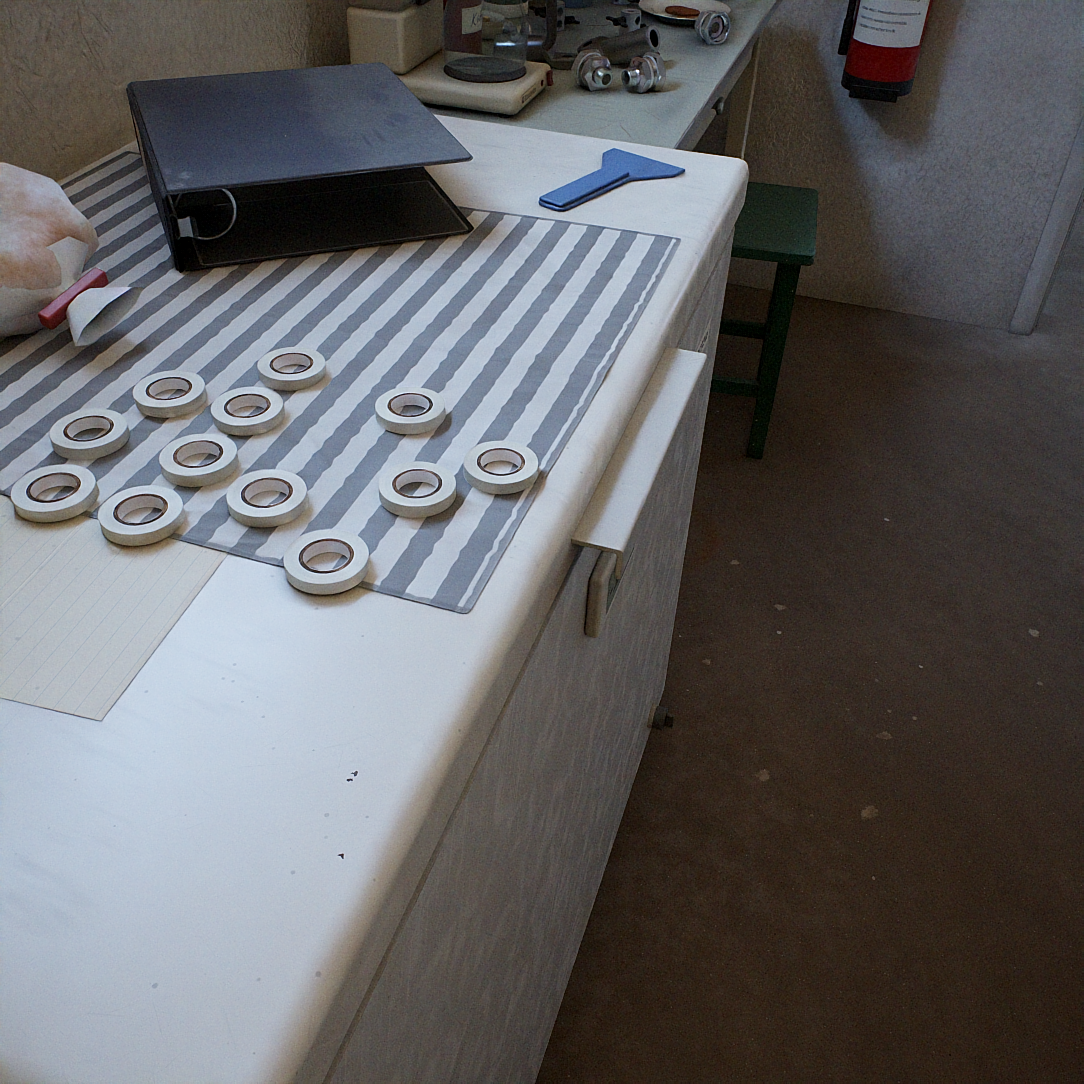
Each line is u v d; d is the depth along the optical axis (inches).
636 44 67.41
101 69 46.77
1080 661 69.59
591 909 52.24
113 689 20.67
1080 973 52.79
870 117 97.00
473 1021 28.98
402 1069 22.47
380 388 29.44
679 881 56.05
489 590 23.22
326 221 37.61
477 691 21.21
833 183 101.53
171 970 16.34
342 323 32.17
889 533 79.36
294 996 16.11
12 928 16.80
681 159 43.95
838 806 60.08
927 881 56.53
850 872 56.80
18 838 18.06
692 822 58.94
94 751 19.52
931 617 72.40
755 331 90.25
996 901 55.74
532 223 38.41
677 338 35.56
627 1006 50.75
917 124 96.11
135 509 24.95
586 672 34.08
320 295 33.60
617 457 28.79
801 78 96.86
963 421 91.64
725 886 55.91
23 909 17.05
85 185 39.80
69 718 20.10
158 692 20.67
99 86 46.88
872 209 101.84
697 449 51.18
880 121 96.93
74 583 22.96
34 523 24.48
